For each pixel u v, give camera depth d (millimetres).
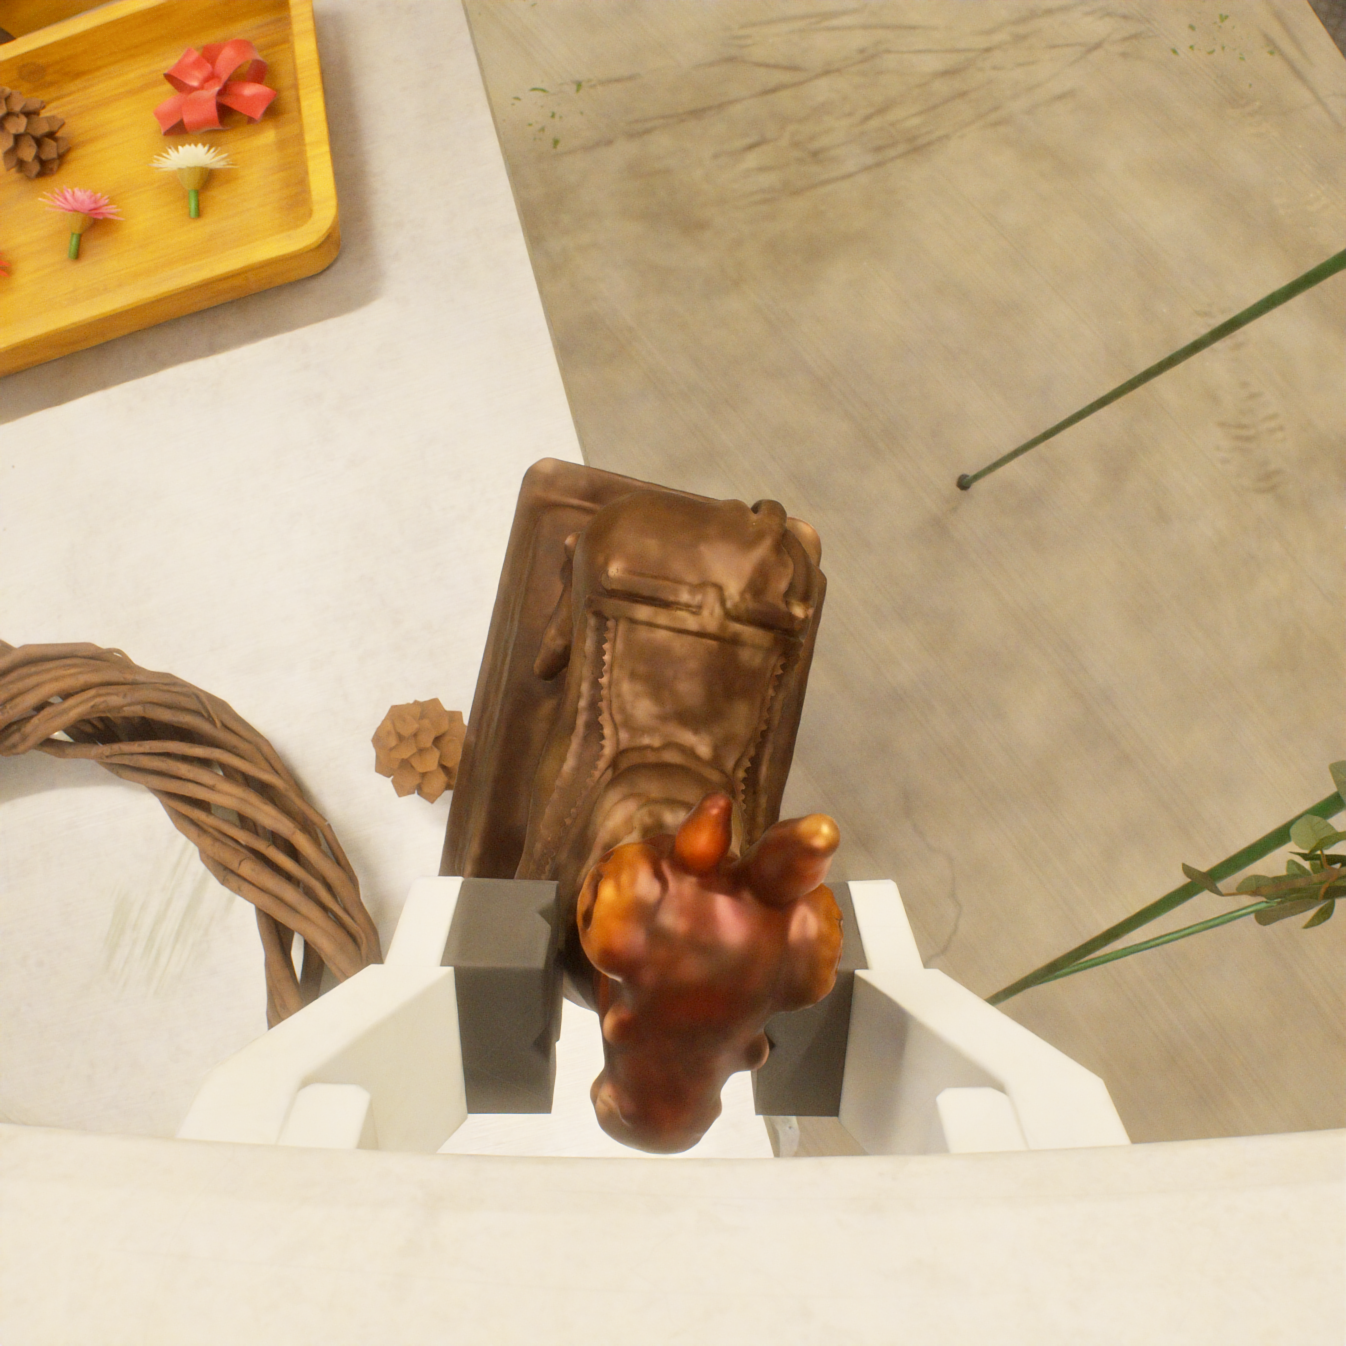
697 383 1453
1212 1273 61
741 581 127
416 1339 58
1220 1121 1184
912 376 1430
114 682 413
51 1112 410
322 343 481
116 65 522
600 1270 62
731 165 1532
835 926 91
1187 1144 72
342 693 441
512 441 461
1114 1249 63
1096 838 1273
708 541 128
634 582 127
